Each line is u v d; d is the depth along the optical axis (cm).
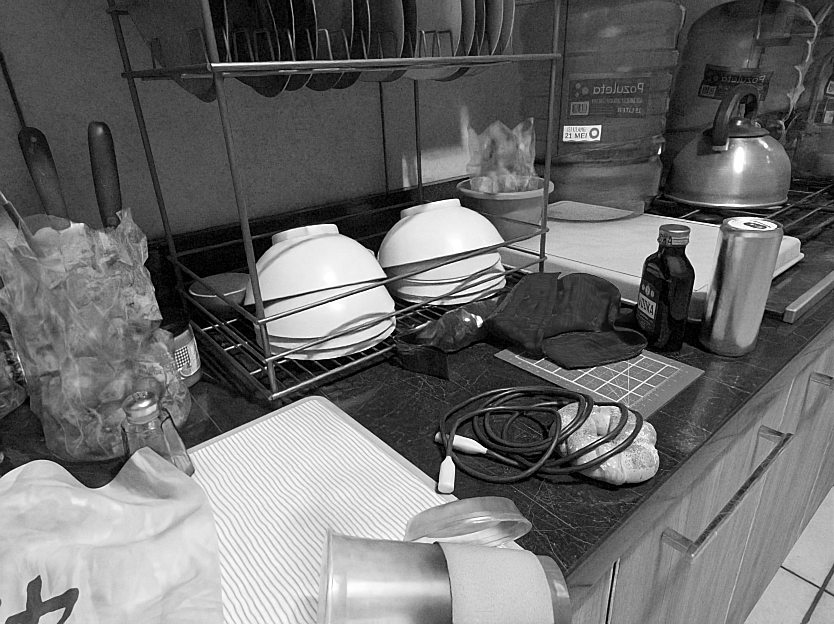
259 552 37.5
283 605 33.7
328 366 61.6
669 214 113.6
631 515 39.8
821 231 98.0
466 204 88.9
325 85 60.4
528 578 28.4
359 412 52.9
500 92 106.3
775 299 71.8
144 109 67.1
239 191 45.0
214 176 74.9
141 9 55.1
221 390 57.8
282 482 43.9
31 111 60.1
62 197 58.9
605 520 39.1
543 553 36.7
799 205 102.8
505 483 43.0
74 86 61.9
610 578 47.0
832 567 126.7
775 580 123.9
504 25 64.7
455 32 60.7
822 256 86.1
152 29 55.5
